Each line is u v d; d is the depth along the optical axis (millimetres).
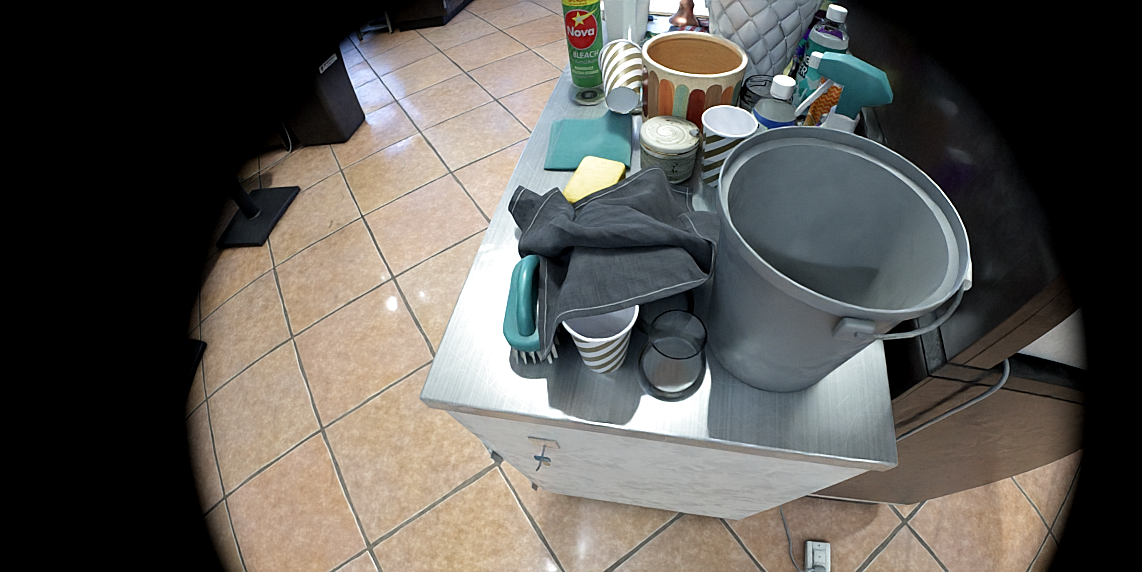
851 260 427
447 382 450
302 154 1848
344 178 1742
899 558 1089
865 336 268
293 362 1322
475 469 1183
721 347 434
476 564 1072
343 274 1489
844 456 422
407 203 1654
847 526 1129
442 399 441
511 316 439
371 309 1419
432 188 1693
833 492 1018
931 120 433
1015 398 435
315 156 1831
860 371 465
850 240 415
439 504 1137
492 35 2364
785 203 410
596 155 593
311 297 1442
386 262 1515
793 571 1078
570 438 522
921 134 458
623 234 394
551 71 2126
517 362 459
